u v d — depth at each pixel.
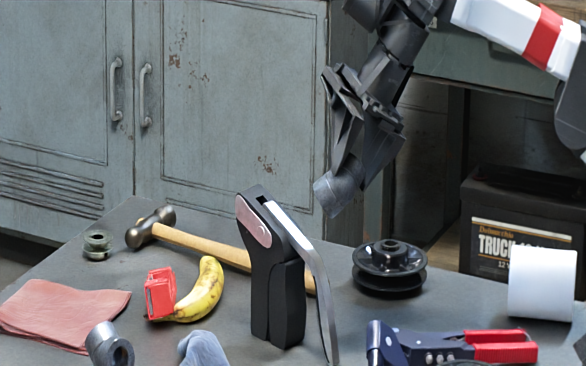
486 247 4.428
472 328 2.656
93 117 4.917
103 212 4.970
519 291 2.642
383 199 4.347
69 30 4.895
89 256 2.882
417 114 5.010
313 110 4.564
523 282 2.639
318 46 4.519
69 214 5.031
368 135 2.577
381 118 2.512
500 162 4.913
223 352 2.477
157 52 4.766
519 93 4.106
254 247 2.606
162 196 4.859
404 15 2.498
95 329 2.520
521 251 2.662
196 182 4.793
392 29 2.508
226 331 2.653
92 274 2.829
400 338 2.535
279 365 2.558
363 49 4.725
